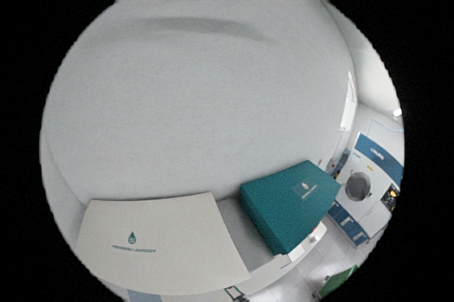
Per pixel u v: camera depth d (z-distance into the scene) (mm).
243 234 271
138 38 87
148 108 172
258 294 418
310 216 219
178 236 185
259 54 186
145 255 114
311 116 373
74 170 112
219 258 148
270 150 360
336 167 2710
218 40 147
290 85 258
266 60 199
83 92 74
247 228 291
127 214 193
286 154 418
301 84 270
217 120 240
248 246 231
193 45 140
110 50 68
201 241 183
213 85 198
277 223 223
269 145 345
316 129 447
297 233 182
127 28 56
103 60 71
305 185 346
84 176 142
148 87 153
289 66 223
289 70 230
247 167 357
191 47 141
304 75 255
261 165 382
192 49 144
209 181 325
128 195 241
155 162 232
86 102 90
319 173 409
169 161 245
